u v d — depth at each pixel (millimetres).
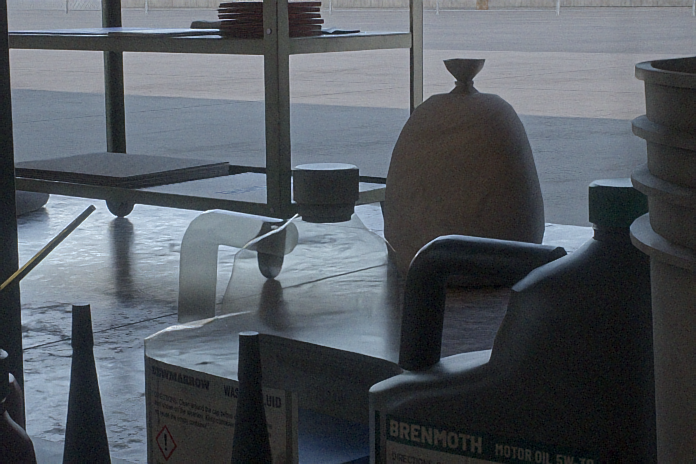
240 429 640
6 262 1425
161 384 1077
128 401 2331
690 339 640
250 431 639
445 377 908
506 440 878
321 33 3393
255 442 640
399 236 3177
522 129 3199
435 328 959
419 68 3572
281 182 3232
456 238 939
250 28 3321
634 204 856
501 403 878
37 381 2456
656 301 681
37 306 3040
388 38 3476
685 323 643
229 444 1032
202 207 3382
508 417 876
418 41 3560
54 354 2637
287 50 3210
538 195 3211
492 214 3103
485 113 3142
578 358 850
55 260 3555
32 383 2444
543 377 863
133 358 2602
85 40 3551
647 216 727
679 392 657
